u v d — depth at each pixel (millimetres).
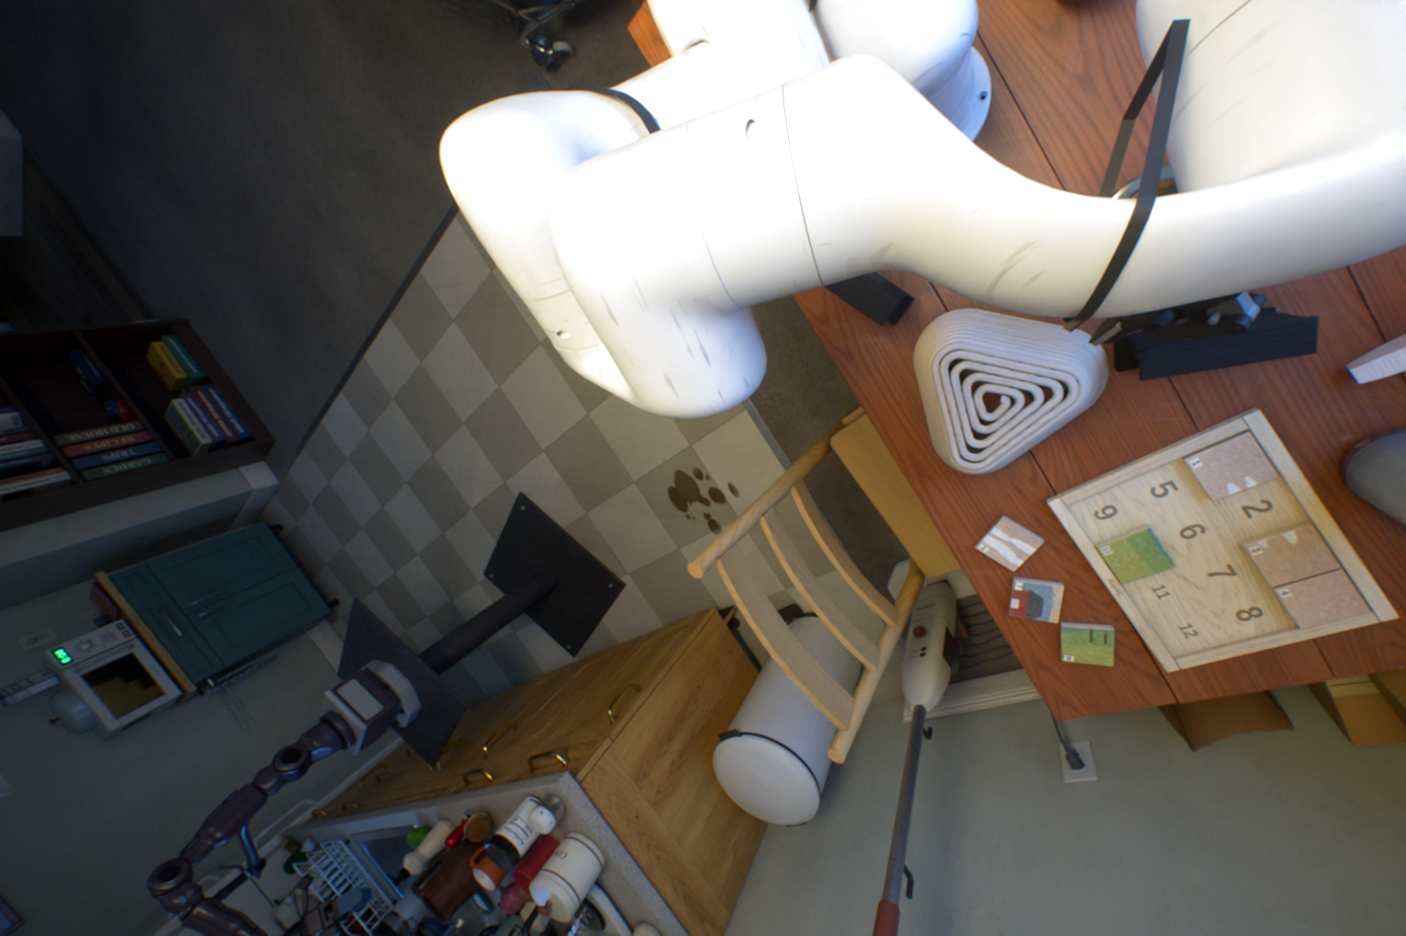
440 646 1888
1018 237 184
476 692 3052
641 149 226
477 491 2380
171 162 2437
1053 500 694
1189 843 977
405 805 1743
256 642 2921
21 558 2296
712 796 1533
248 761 3004
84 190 2841
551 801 1217
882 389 746
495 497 2344
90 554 2603
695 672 1691
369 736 1641
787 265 227
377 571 3020
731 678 1801
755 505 916
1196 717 1133
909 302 677
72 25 2374
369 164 1949
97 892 2462
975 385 694
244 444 2823
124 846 2572
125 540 2682
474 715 2559
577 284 250
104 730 2489
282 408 2809
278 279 2422
